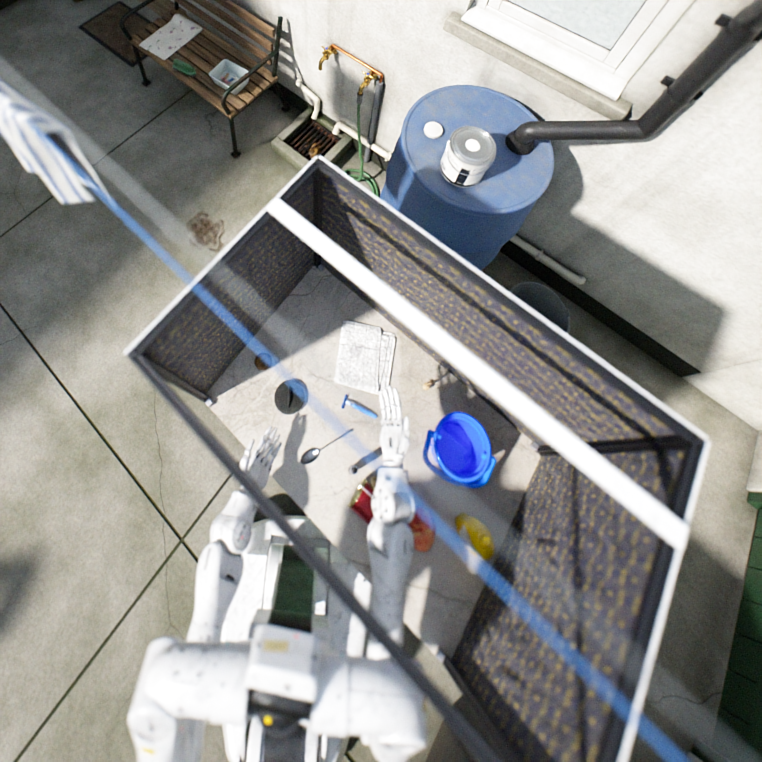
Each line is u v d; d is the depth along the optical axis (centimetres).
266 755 138.6
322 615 128.9
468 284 115.9
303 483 149.9
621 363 244.3
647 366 243.8
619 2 151.8
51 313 251.9
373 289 104.9
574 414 123.0
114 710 172.4
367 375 166.8
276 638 90.6
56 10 390.0
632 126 160.0
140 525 202.6
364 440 156.9
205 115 330.9
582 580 99.3
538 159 173.0
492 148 156.8
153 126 324.4
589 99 166.7
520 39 177.4
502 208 160.9
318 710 88.0
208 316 124.7
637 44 154.5
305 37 272.2
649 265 206.7
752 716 159.4
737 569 198.9
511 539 138.9
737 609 191.8
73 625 184.7
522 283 242.0
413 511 126.6
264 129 325.2
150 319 251.4
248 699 87.0
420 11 201.6
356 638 159.0
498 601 124.5
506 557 135.0
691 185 168.7
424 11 200.1
